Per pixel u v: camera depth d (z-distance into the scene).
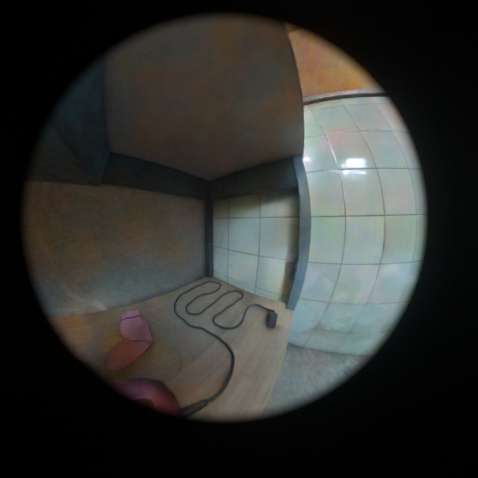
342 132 0.129
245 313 0.215
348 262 0.143
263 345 0.107
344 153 0.144
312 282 0.212
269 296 0.303
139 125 0.111
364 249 0.111
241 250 0.405
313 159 0.222
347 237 0.156
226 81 0.063
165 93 0.068
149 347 0.075
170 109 0.100
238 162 0.296
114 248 0.182
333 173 0.183
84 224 0.114
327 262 0.191
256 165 0.306
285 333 0.123
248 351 0.098
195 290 0.334
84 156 0.051
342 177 0.163
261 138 0.180
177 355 0.079
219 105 0.105
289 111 0.095
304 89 0.552
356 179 0.131
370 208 0.104
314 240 0.229
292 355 0.125
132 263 0.220
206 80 0.061
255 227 0.369
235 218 0.432
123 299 0.166
